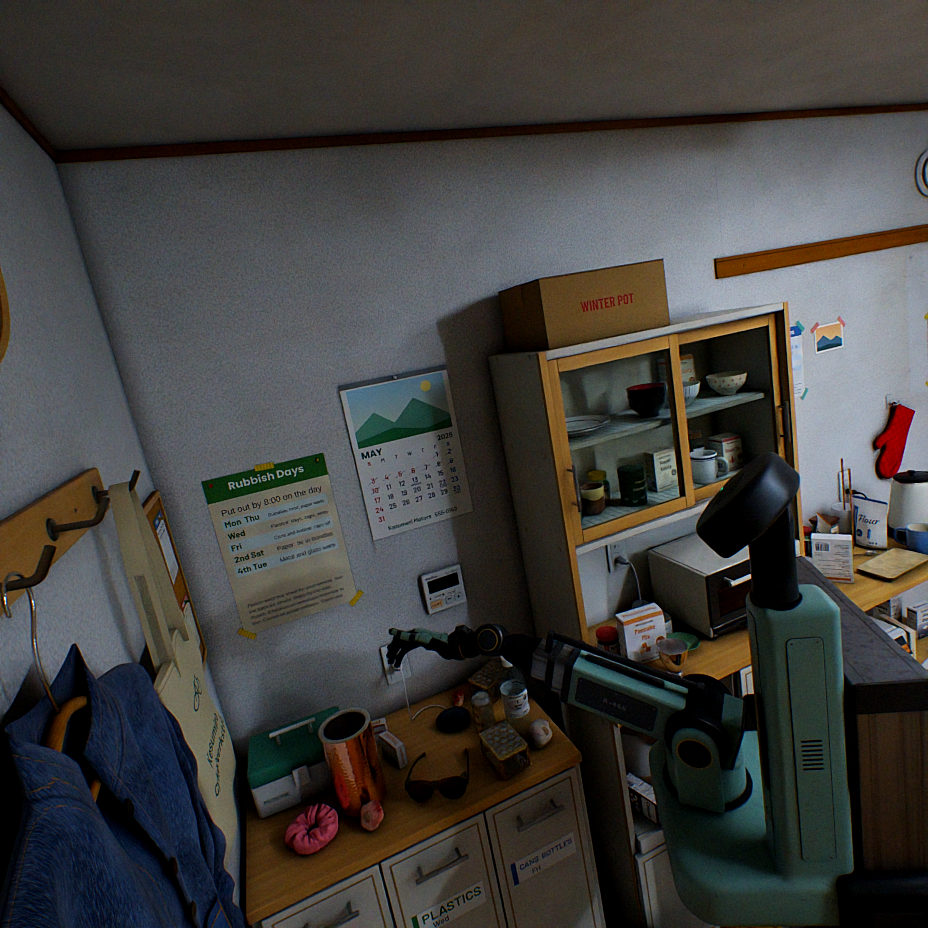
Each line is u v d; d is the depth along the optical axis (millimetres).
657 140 1724
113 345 1276
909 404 2304
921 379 2312
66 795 441
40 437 735
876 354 2196
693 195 1796
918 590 2479
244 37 912
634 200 1720
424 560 1613
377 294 1475
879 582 1781
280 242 1375
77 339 1021
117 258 1258
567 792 1342
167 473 1347
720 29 1196
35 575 476
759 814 1005
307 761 1335
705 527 751
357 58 1041
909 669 811
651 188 1737
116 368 1270
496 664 1655
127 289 1272
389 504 1551
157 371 1314
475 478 1640
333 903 1156
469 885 1273
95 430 986
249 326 1373
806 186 1963
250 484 1416
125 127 1142
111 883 452
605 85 1382
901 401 2284
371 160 1429
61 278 1020
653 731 1076
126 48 884
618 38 1151
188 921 606
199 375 1346
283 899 1116
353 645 1567
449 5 928
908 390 2291
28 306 816
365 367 1486
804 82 1631
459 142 1505
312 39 953
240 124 1225
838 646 794
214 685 1445
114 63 917
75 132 1125
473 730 1485
